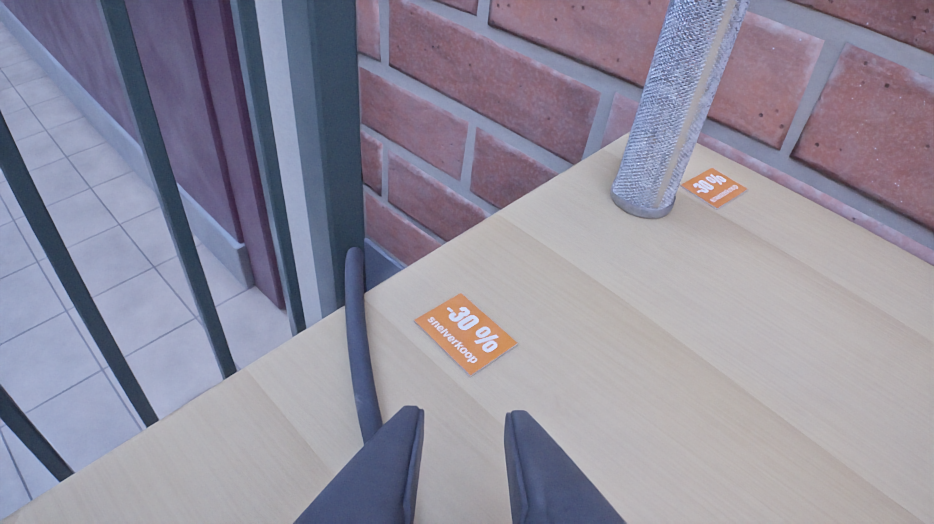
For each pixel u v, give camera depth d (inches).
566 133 15.65
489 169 18.49
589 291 8.59
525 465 4.25
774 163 12.02
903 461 6.80
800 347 8.11
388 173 22.71
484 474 6.34
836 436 7.03
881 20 9.30
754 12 10.84
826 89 10.50
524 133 16.74
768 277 9.18
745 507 6.25
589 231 9.64
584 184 10.64
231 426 6.48
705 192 10.77
